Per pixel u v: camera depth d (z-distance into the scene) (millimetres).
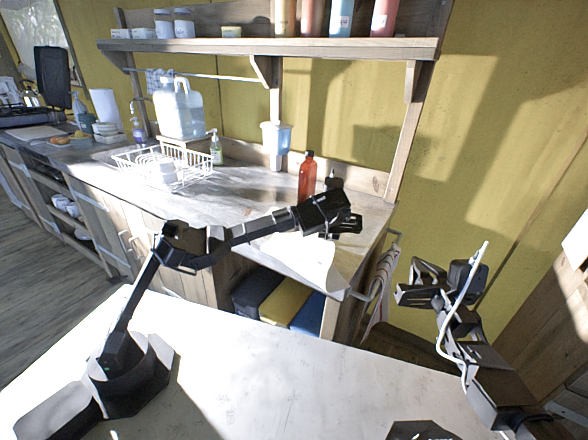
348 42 784
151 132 1778
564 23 715
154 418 564
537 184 890
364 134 1125
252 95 1341
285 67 1182
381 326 1547
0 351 1388
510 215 971
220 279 1113
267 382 635
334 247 735
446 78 900
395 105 1016
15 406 574
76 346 696
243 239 500
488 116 883
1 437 527
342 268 719
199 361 673
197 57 1421
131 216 1227
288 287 1220
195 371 651
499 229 1010
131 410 567
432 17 759
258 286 1219
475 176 977
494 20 783
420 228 1172
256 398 604
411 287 482
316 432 553
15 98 2439
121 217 1295
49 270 1915
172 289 1351
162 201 1013
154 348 689
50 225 2159
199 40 1061
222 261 1113
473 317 416
